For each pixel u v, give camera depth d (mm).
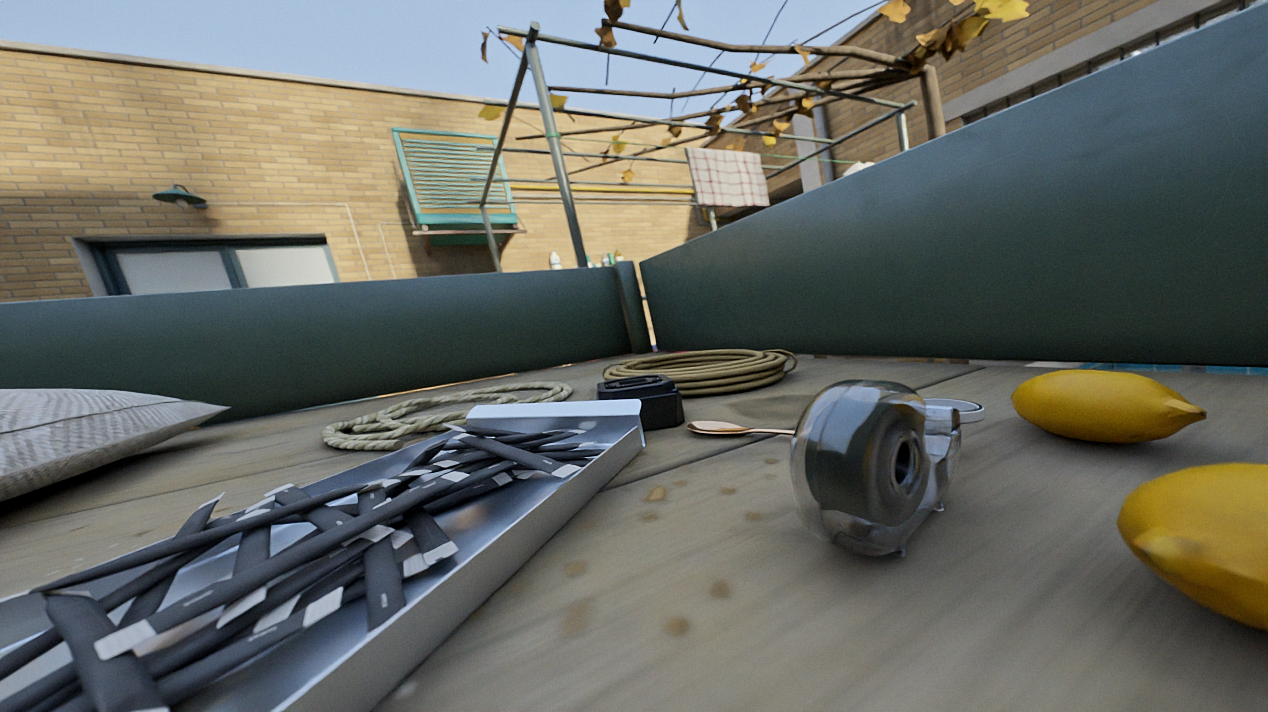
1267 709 78
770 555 145
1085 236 328
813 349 597
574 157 4410
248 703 108
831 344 567
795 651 104
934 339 447
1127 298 316
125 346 641
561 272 950
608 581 142
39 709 106
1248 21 245
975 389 323
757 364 434
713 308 782
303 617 116
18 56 2703
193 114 3081
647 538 166
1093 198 319
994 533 141
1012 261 372
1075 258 336
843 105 3471
